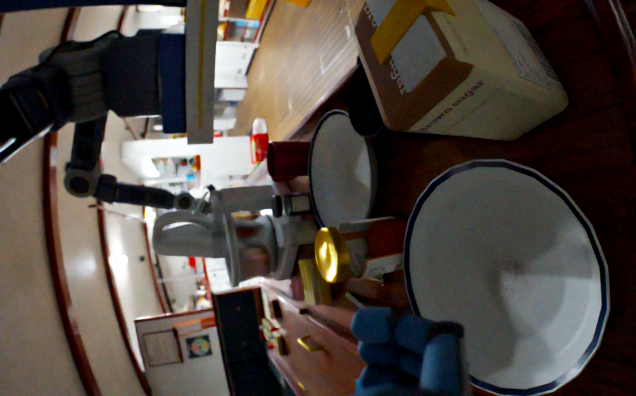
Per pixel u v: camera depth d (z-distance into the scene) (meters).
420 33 0.128
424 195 0.296
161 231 0.740
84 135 0.630
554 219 0.194
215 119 5.982
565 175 0.189
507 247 0.241
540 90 0.150
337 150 0.526
